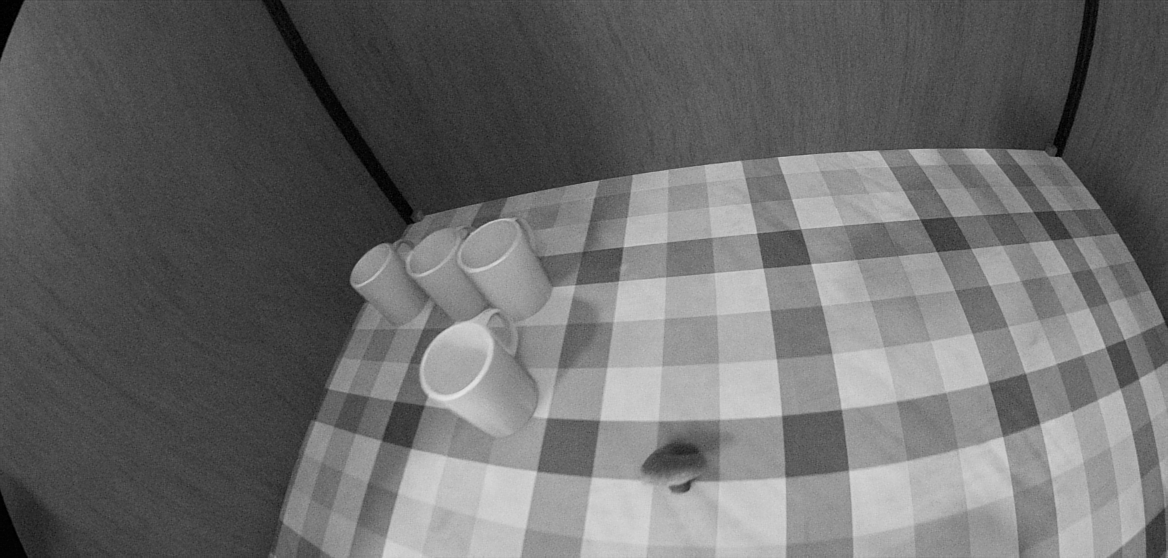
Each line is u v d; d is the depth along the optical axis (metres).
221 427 0.305
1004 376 0.233
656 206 0.527
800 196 0.462
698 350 0.371
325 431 0.431
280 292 0.433
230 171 0.349
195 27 0.243
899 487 0.225
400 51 0.453
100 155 0.149
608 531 0.281
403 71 0.479
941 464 0.219
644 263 0.466
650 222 0.509
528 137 0.559
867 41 0.362
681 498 0.284
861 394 0.288
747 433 0.304
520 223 0.497
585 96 0.498
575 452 0.337
